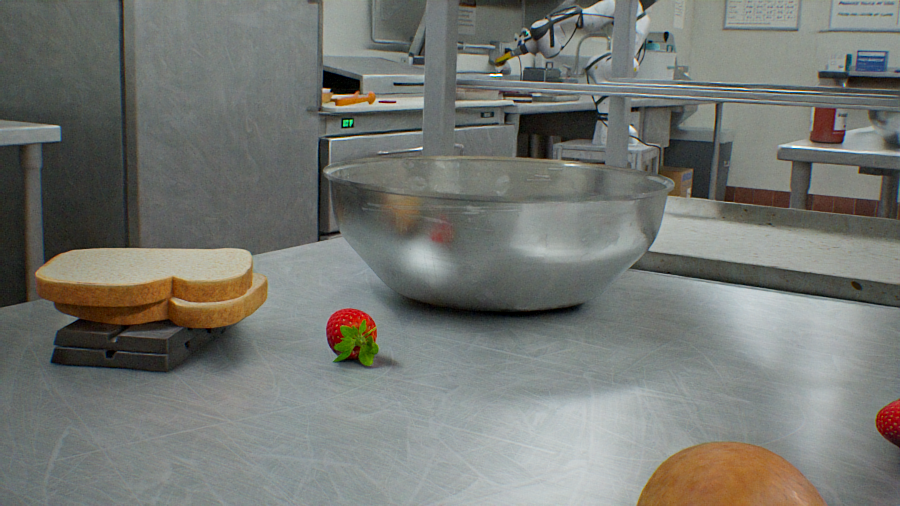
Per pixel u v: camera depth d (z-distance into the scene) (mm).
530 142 5926
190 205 2776
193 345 656
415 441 520
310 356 659
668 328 758
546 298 755
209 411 553
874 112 2648
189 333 648
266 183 3020
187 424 533
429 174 951
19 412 541
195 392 582
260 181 2997
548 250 713
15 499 438
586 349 696
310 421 543
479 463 494
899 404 516
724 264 1057
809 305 847
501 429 541
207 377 610
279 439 516
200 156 2784
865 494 473
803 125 7822
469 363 655
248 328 720
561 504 452
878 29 7432
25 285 2926
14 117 2846
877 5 7418
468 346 693
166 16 2622
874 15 7438
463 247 712
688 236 1338
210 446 504
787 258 1208
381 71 4117
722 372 654
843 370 667
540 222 704
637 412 574
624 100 1585
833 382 641
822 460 513
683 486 369
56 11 2690
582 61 6393
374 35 4618
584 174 935
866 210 7660
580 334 733
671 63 6345
